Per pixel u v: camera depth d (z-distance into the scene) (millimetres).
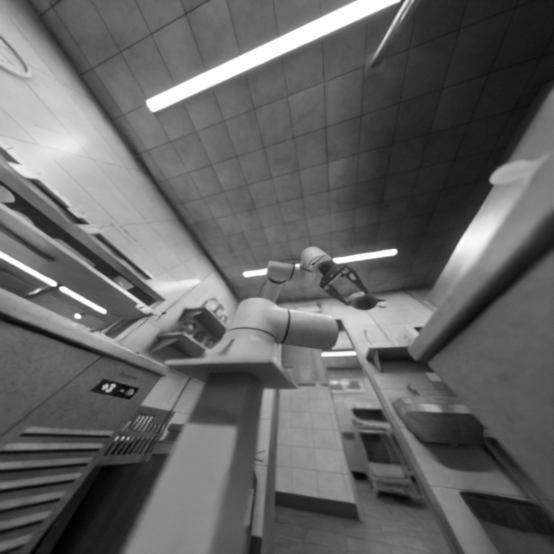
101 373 489
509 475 877
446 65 1071
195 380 1612
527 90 1125
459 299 245
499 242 182
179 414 1365
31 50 958
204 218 1940
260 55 1058
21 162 808
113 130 1350
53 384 397
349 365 5305
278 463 1814
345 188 1624
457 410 956
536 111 1152
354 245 2085
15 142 820
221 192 1721
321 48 1053
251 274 2504
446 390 1278
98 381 479
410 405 1024
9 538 310
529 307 182
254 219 1913
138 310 1094
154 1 971
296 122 1306
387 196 1653
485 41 1001
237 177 1610
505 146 1335
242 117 1304
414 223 1835
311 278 677
